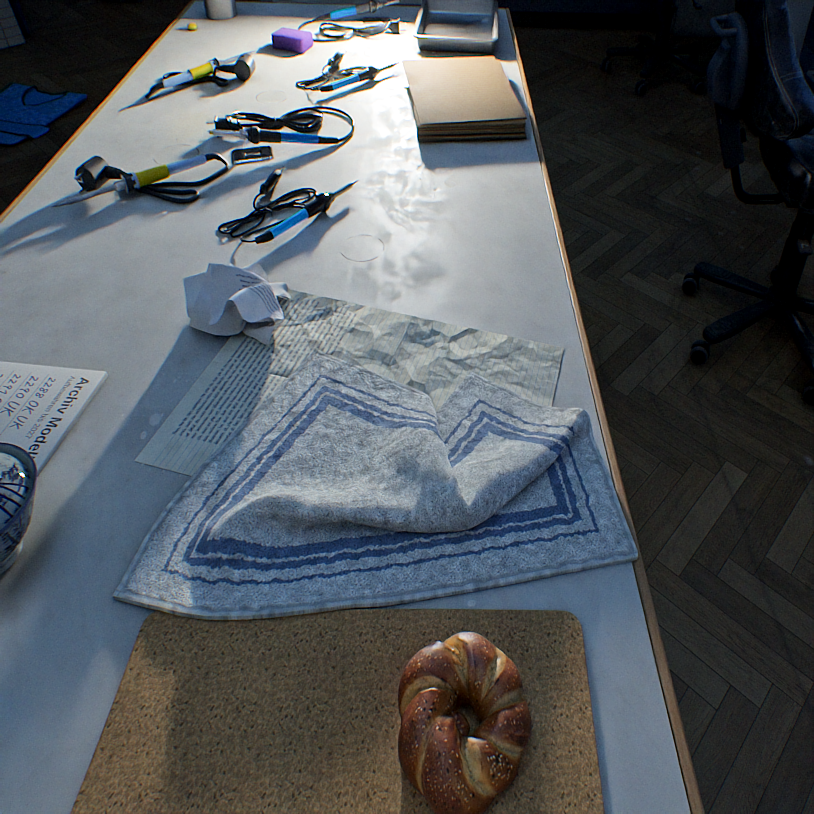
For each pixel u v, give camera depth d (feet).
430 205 3.584
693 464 6.443
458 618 1.914
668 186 10.379
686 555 5.727
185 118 4.203
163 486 2.223
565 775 1.643
